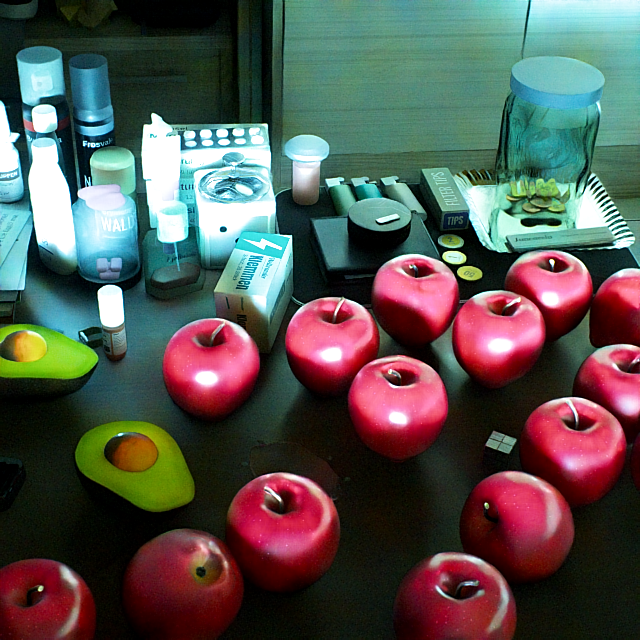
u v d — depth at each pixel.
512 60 1.916
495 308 0.933
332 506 0.751
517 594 0.784
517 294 0.941
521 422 0.928
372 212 1.094
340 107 1.928
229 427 0.912
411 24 1.854
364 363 0.902
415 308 0.946
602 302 0.973
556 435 0.804
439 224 1.152
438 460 0.889
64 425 0.907
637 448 0.822
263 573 0.730
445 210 1.140
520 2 1.855
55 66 2.028
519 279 0.973
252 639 0.747
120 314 0.949
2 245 1.064
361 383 0.848
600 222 1.174
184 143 1.116
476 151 2.014
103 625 0.752
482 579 0.694
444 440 0.908
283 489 0.752
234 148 1.113
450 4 1.842
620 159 2.061
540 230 1.157
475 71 1.919
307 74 1.884
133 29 2.027
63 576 0.687
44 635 0.658
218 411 0.882
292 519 0.728
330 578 0.790
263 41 2.029
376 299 0.965
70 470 0.867
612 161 2.062
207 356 0.863
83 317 1.023
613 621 0.768
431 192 1.172
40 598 0.679
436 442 0.906
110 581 0.782
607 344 0.969
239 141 1.120
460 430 0.918
